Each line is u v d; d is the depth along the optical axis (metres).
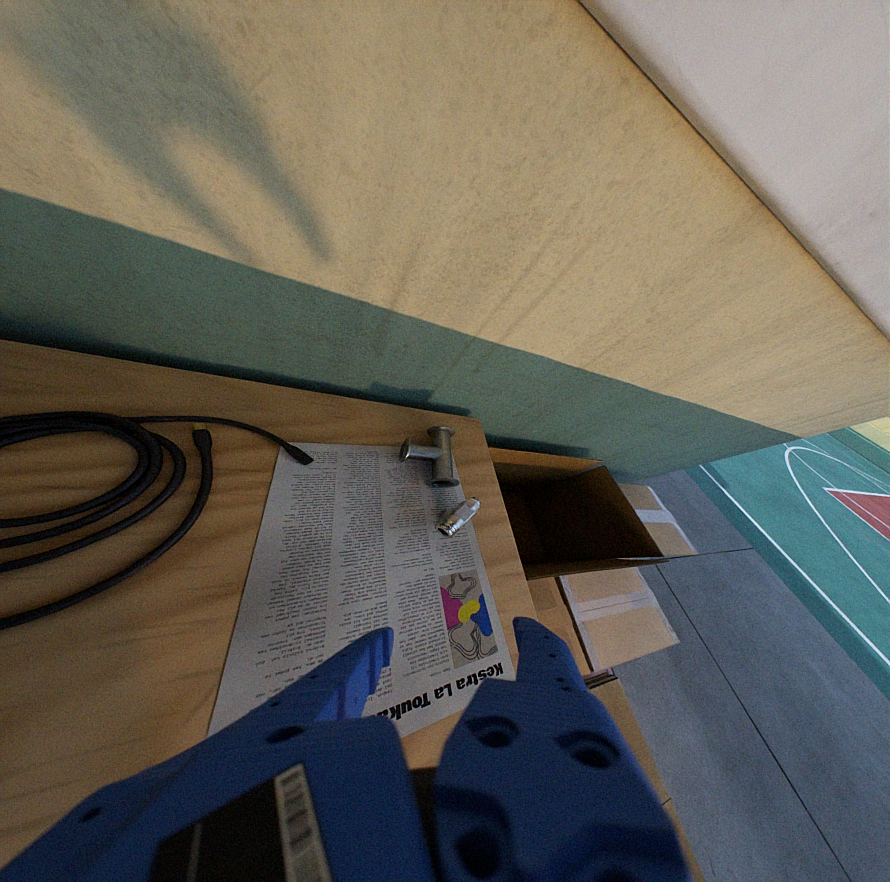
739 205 0.205
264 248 0.211
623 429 0.590
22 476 0.185
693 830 0.690
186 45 0.128
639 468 0.905
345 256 0.220
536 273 0.245
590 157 0.174
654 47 0.128
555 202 0.196
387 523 0.261
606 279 0.255
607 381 0.413
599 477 0.649
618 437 0.631
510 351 0.337
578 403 0.470
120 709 0.139
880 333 0.353
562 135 0.164
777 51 0.131
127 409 0.242
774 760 0.889
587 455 0.739
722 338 0.341
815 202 0.193
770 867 0.698
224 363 0.323
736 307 0.297
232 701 0.153
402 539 0.256
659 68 0.135
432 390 0.404
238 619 0.177
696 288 0.271
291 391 0.330
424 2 0.122
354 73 0.138
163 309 0.253
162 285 0.232
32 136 0.150
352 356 0.326
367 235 0.207
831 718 1.091
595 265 0.241
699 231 0.221
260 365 0.330
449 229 0.207
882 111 0.153
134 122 0.148
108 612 0.159
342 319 0.276
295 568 0.208
